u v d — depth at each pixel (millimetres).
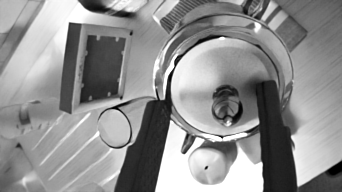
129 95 575
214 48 152
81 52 430
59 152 694
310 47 417
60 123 676
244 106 161
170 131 545
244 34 145
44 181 744
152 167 142
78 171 673
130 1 483
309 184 1122
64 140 679
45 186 746
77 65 430
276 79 155
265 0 146
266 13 427
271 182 103
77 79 439
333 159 421
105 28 469
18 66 652
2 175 916
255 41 146
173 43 161
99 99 508
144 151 142
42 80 687
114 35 498
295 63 431
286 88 165
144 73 553
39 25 576
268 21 427
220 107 136
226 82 153
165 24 494
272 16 422
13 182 1071
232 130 175
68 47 432
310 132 433
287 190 98
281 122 123
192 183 540
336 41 397
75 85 438
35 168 754
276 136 117
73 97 441
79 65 432
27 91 721
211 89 157
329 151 422
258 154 408
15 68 649
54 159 708
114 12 497
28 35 579
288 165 105
